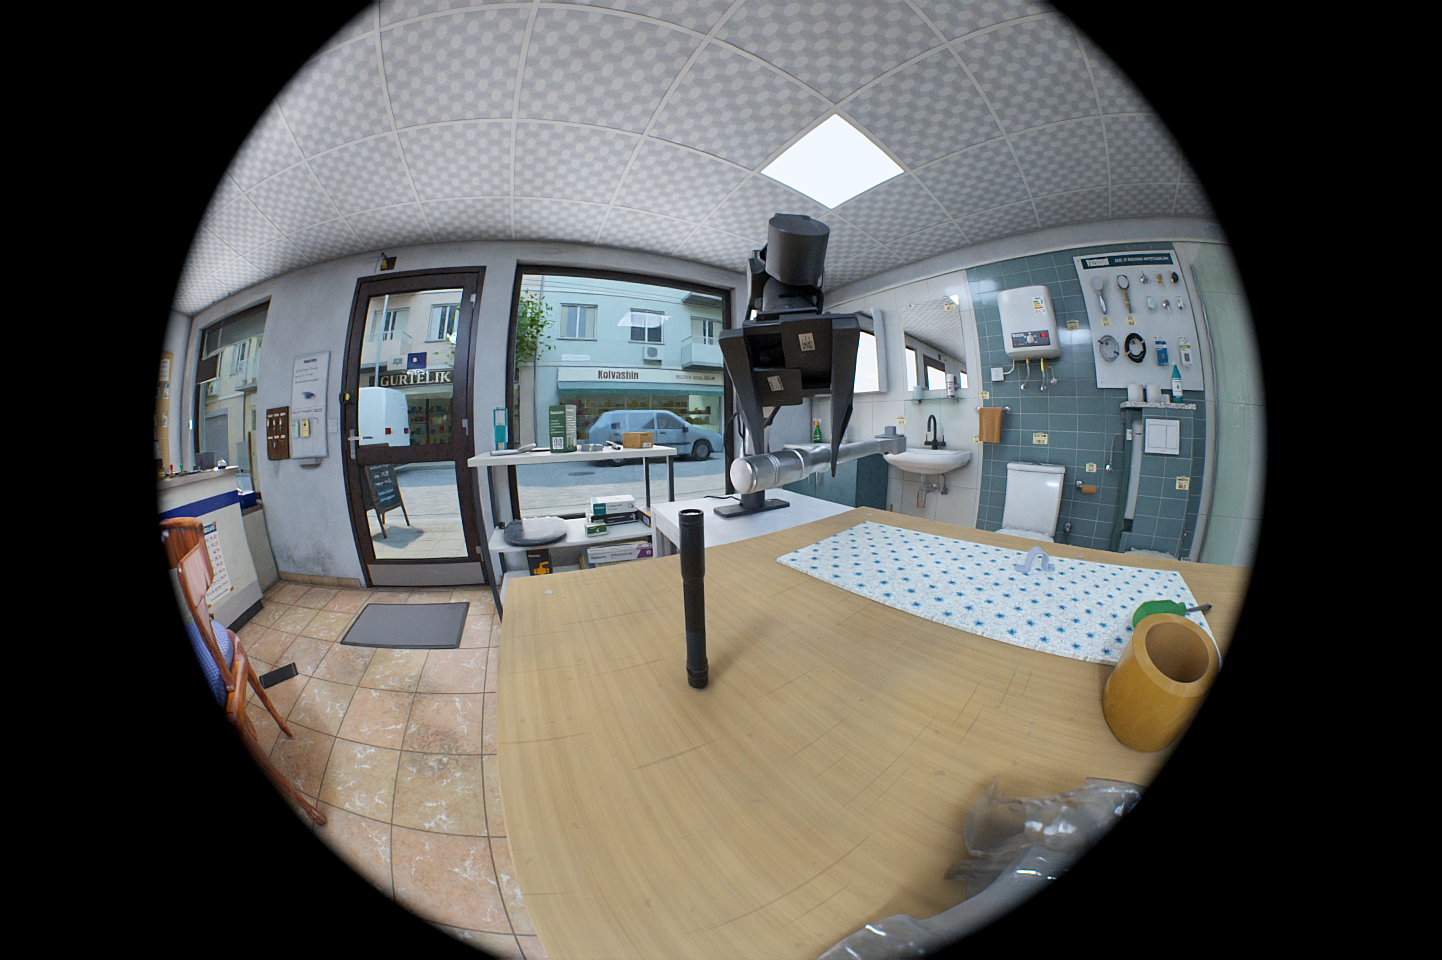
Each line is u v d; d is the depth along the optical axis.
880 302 2.213
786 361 0.263
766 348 0.274
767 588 0.345
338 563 1.076
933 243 1.679
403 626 1.009
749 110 0.848
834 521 0.582
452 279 1.483
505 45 0.305
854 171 1.164
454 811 0.253
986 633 0.182
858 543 0.449
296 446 0.889
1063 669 0.099
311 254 0.690
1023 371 1.310
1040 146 0.449
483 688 0.834
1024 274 1.164
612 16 0.323
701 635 0.185
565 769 0.105
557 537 1.492
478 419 1.669
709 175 1.313
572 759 0.114
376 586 1.245
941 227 1.461
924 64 0.385
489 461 1.296
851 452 0.294
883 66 0.472
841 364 0.229
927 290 1.833
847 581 0.335
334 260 0.904
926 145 0.828
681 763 0.122
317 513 1.001
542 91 0.598
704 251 2.181
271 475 0.724
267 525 0.656
